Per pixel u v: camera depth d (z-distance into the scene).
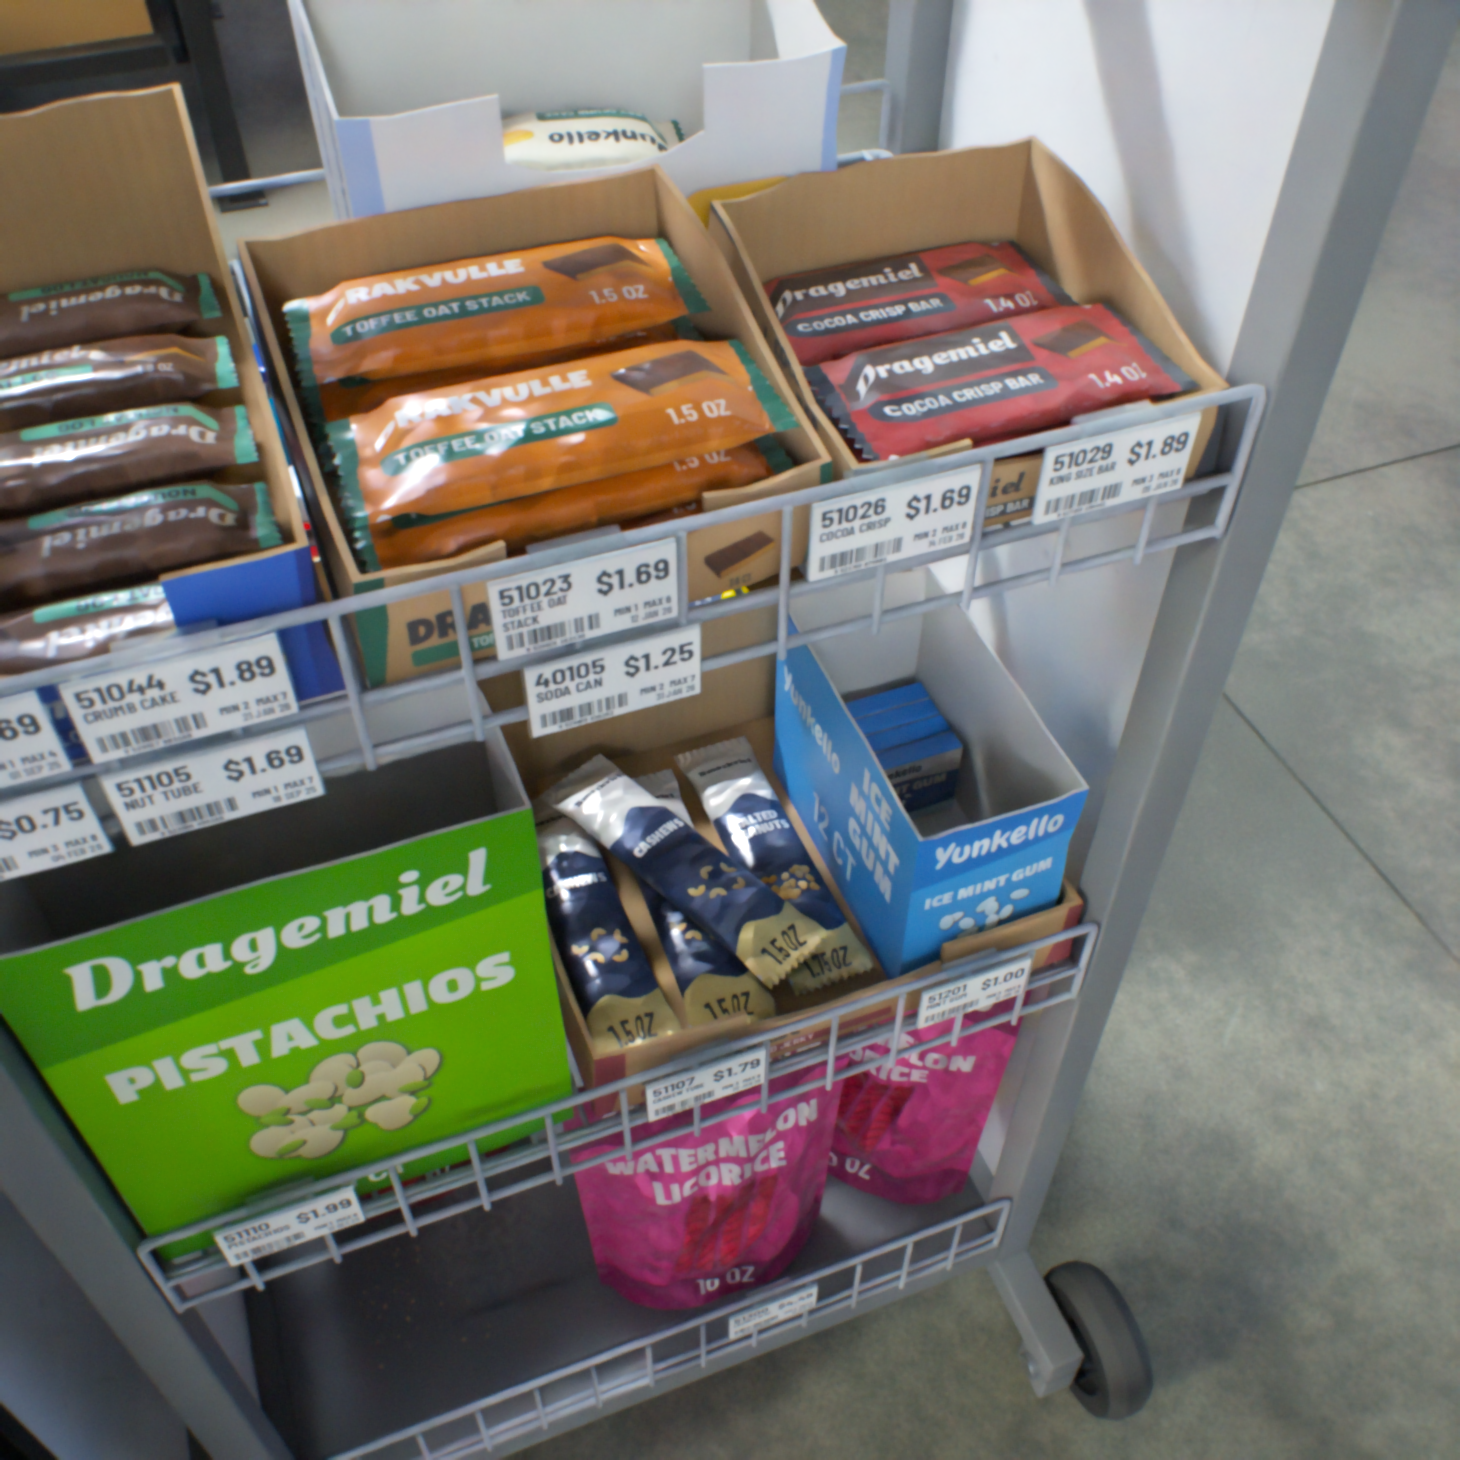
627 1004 0.687
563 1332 0.899
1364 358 1.884
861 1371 0.998
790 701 0.749
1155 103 0.528
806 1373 0.997
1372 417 1.792
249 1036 0.536
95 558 0.444
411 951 0.537
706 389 0.452
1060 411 0.481
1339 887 1.288
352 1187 0.635
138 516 0.453
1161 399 0.508
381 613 0.421
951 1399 0.985
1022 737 0.693
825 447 0.473
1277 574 1.584
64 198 0.546
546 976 0.582
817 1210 0.947
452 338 0.477
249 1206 0.594
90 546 0.444
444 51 0.583
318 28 0.561
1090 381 0.488
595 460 0.435
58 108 0.524
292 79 2.475
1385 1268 1.049
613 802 0.747
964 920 0.686
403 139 0.504
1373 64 0.405
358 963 0.531
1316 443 1.753
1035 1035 0.808
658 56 0.614
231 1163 0.589
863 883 0.714
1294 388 0.482
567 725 0.459
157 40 1.985
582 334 0.492
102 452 0.478
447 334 0.477
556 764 0.803
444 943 0.542
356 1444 0.854
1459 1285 1.041
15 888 0.536
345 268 0.515
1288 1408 0.982
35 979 0.475
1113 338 0.512
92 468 0.476
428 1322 0.903
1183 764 0.621
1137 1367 0.917
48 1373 0.669
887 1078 0.874
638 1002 0.687
